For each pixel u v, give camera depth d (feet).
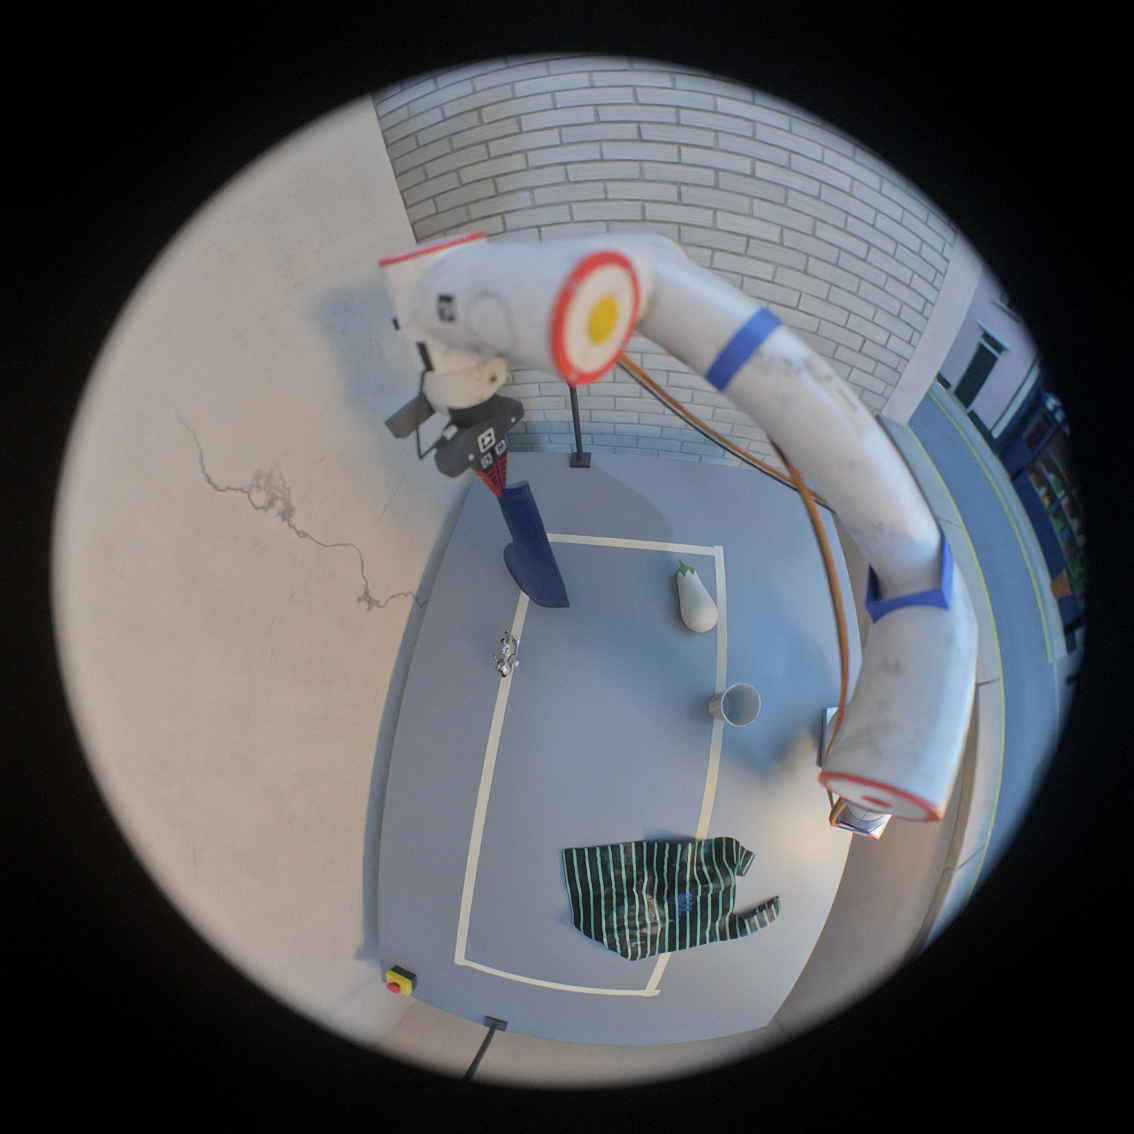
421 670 2.118
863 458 0.427
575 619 2.184
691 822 1.451
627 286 0.374
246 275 0.396
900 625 0.457
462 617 2.283
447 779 1.733
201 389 0.497
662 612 2.133
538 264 0.299
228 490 0.806
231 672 0.846
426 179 1.121
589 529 2.513
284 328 0.795
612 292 0.363
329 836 1.219
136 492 0.312
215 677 0.744
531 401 4.185
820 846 1.117
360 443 1.654
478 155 0.947
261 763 0.904
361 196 0.628
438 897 1.266
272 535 1.117
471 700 1.988
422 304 0.424
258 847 0.635
